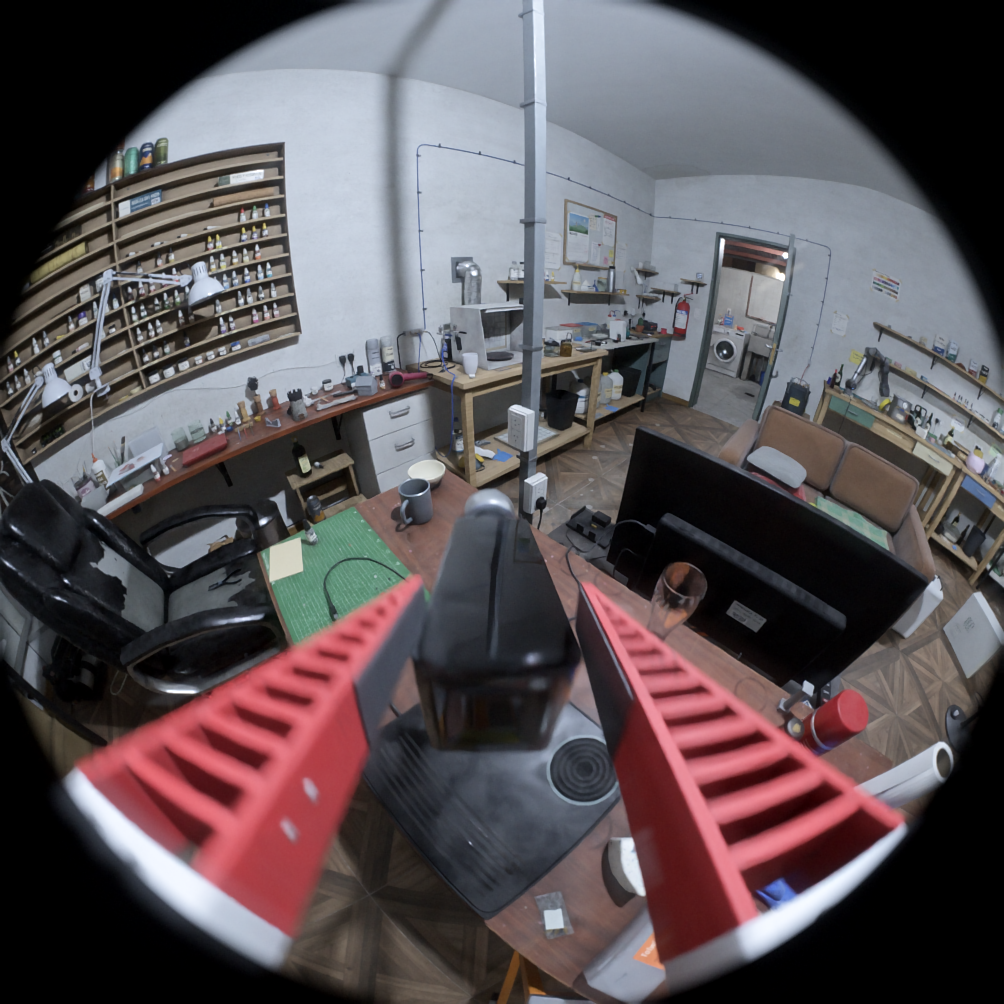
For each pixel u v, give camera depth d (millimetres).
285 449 1660
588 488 2292
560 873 283
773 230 2002
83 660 797
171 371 1016
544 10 437
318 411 1383
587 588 127
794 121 767
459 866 266
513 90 1141
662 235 2874
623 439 2898
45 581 358
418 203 1447
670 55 617
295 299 1276
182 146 512
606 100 1195
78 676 711
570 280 2512
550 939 200
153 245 686
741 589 627
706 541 670
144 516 1174
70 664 685
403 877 629
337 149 1007
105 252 541
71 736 483
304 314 1403
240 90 489
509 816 323
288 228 1114
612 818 344
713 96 871
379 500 949
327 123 881
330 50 519
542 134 540
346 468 1800
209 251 880
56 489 512
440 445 2432
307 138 879
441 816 320
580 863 293
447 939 461
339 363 1657
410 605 113
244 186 832
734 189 2029
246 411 1354
